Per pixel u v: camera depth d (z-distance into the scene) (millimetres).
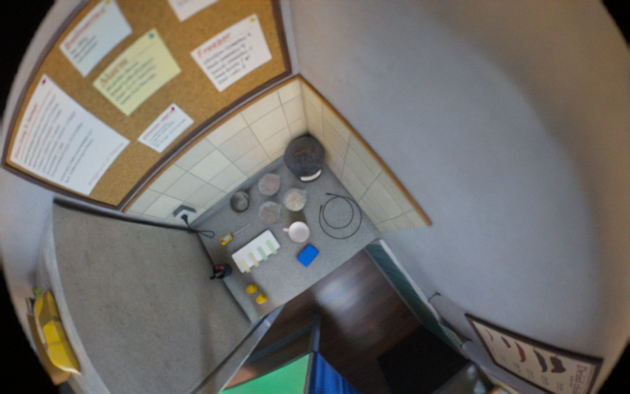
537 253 202
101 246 337
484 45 135
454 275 534
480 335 540
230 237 982
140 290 413
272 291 933
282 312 1713
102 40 119
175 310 509
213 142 624
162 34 223
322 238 1005
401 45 236
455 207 370
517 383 338
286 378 889
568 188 121
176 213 751
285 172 1091
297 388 868
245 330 807
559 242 153
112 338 200
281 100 681
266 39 415
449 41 170
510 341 348
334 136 722
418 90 275
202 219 982
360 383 1496
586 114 66
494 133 199
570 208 124
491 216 282
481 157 243
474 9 111
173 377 286
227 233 1004
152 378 222
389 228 830
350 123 563
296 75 612
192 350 439
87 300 191
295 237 988
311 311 1722
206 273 863
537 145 146
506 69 131
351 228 1019
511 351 352
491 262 335
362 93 413
